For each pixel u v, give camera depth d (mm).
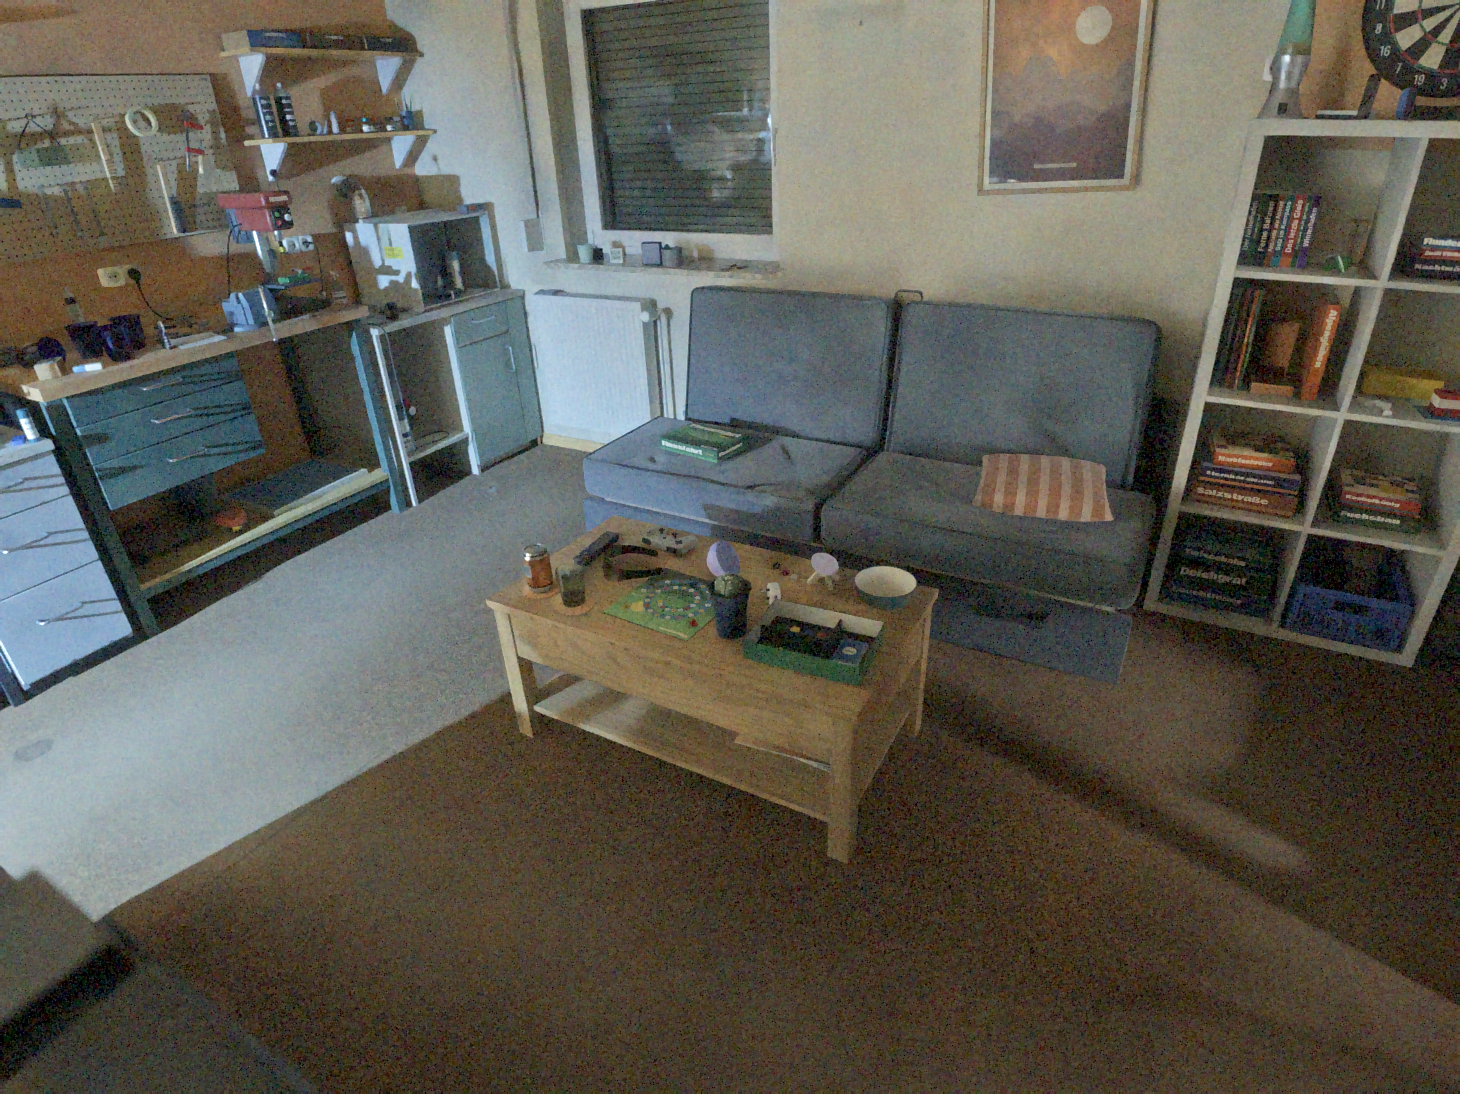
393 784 2068
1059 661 2318
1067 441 2630
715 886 1762
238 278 3278
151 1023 420
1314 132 1924
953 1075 1385
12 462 2252
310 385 3619
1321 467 2250
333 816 1974
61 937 452
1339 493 2343
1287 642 2474
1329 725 2132
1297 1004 1460
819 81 2821
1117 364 2492
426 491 3759
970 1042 1435
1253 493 2389
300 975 1591
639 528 2345
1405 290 2268
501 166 3646
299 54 3126
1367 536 2257
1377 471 2499
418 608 2836
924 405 2822
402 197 3875
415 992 1555
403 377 3881
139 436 2547
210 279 3181
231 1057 403
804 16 2749
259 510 3152
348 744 2210
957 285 2899
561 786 2047
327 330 3388
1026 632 2330
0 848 1892
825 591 2000
